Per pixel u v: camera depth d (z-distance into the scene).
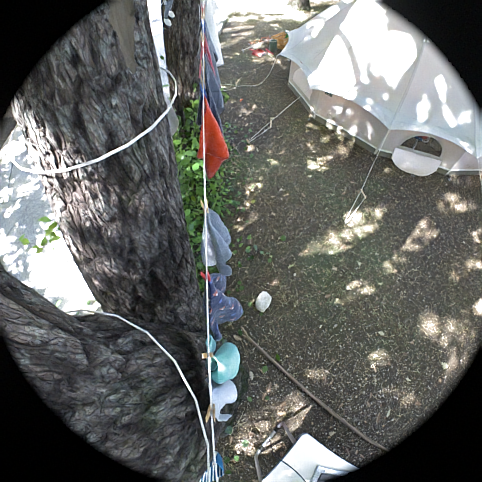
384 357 1.658
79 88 0.448
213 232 0.704
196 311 1.412
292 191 2.500
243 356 1.696
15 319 0.230
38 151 0.531
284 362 1.671
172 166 0.869
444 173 2.622
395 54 2.232
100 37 0.407
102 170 0.593
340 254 2.107
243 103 3.206
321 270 2.037
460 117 2.120
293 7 6.281
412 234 2.206
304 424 1.455
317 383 1.589
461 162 2.440
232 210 2.379
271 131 3.025
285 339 1.753
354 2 2.507
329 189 2.509
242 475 1.286
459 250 2.102
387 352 1.675
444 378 1.526
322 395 1.546
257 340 1.754
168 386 0.503
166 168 0.796
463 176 2.634
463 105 2.079
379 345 1.705
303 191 2.498
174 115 1.245
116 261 0.783
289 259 2.094
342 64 2.525
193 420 0.537
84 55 0.404
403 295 1.899
